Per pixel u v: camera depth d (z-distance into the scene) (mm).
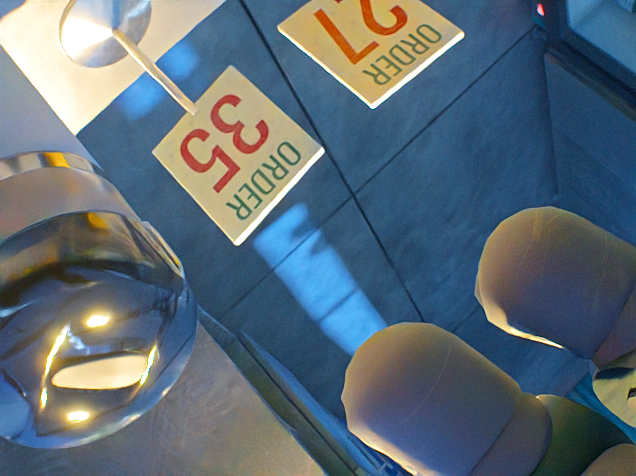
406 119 2464
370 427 82
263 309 2625
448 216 3054
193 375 1755
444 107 2559
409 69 411
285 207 2350
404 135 2512
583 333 83
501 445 78
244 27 1814
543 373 5558
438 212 2981
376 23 429
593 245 84
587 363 6325
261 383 2191
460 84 2534
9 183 237
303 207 2408
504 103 2791
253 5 1789
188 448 1691
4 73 283
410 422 80
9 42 456
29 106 272
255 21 1827
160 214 2027
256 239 2358
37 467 1770
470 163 2904
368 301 3071
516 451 78
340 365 3275
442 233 3112
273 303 2641
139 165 1875
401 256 3012
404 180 2682
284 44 1930
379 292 3082
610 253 83
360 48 424
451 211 3045
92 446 1754
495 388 81
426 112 2510
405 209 2808
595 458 78
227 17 1763
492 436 79
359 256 2808
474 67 2525
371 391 81
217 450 1672
